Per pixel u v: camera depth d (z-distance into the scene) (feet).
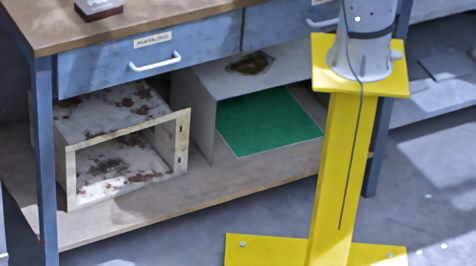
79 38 9.118
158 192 11.257
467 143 12.857
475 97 12.587
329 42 9.279
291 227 11.858
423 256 11.601
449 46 13.254
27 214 11.016
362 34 8.672
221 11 9.545
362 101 9.160
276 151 11.713
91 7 9.261
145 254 11.556
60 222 10.947
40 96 9.447
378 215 12.006
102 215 11.021
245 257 11.492
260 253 11.534
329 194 9.870
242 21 9.792
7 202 12.049
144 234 11.752
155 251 11.588
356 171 9.666
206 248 11.628
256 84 11.138
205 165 11.544
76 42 9.130
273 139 11.831
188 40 9.646
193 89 11.413
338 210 9.987
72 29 9.191
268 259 11.478
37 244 11.630
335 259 10.396
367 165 11.930
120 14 9.349
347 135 9.412
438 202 12.164
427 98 12.548
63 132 10.696
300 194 12.207
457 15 13.717
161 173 11.340
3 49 11.399
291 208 12.055
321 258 10.403
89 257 11.515
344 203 9.925
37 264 11.438
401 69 9.049
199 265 11.463
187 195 11.234
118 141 11.662
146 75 9.708
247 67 11.327
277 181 11.407
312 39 9.302
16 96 11.859
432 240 11.763
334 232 10.170
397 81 8.937
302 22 10.052
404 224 11.920
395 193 12.248
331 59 9.017
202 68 11.301
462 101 12.529
